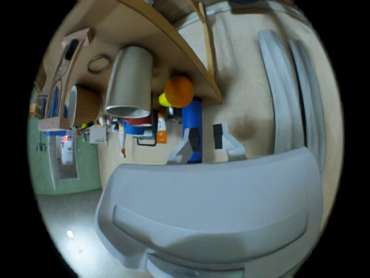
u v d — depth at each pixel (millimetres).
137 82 117
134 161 856
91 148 2310
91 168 2257
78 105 138
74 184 1584
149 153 716
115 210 61
